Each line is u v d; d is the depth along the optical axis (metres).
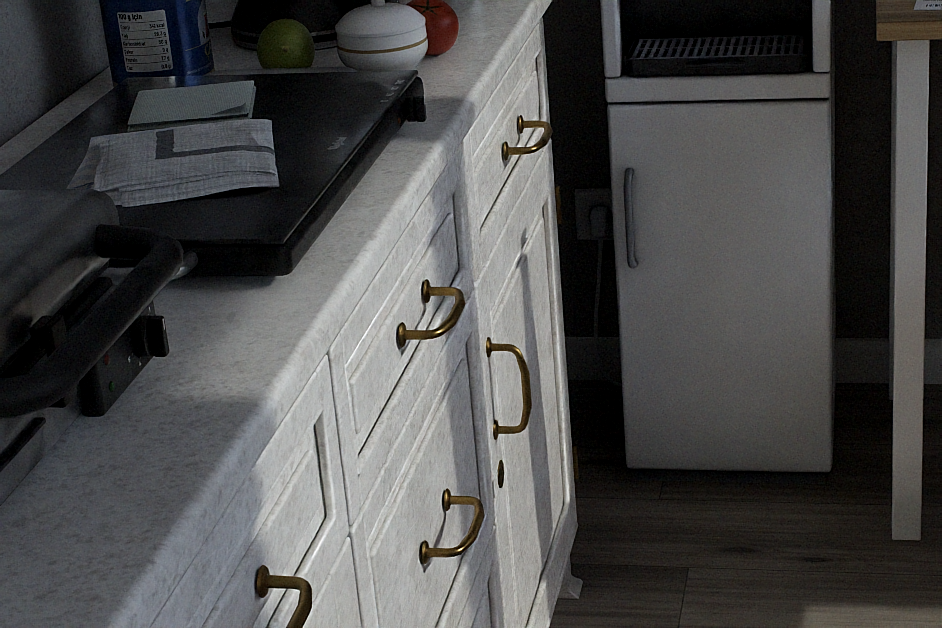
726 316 2.655
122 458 1.097
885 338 3.021
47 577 0.974
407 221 1.503
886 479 2.737
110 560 0.985
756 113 2.525
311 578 1.298
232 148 1.485
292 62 1.816
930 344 3.000
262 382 1.182
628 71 2.539
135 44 1.815
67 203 1.138
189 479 1.065
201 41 1.844
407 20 1.784
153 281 1.069
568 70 2.943
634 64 2.531
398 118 1.622
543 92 2.224
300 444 1.269
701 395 2.714
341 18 1.810
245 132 1.523
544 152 2.234
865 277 2.986
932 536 2.576
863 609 2.420
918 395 2.479
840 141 2.903
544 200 2.227
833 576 2.500
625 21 2.637
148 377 1.204
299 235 1.346
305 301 1.304
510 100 2.058
